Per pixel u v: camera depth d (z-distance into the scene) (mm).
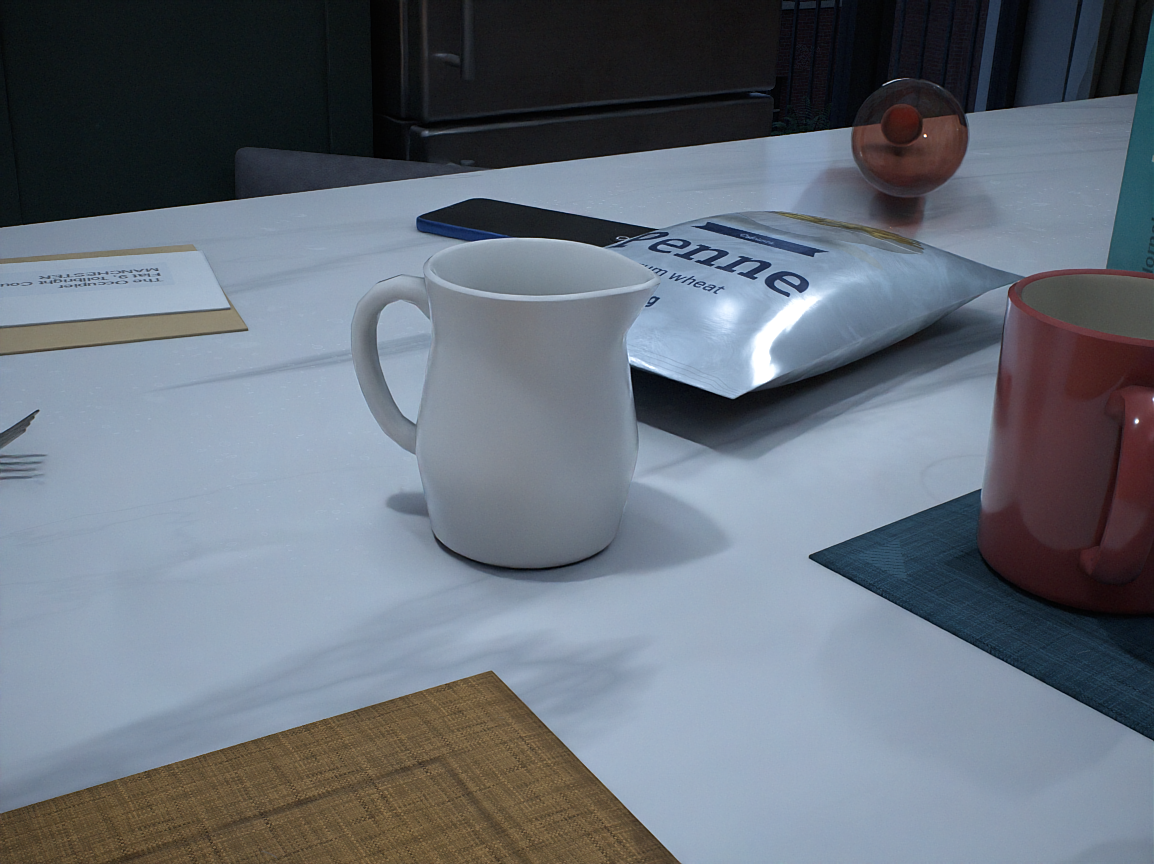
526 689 417
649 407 626
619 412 474
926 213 971
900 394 650
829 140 1198
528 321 445
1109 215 983
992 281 710
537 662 431
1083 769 389
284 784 368
